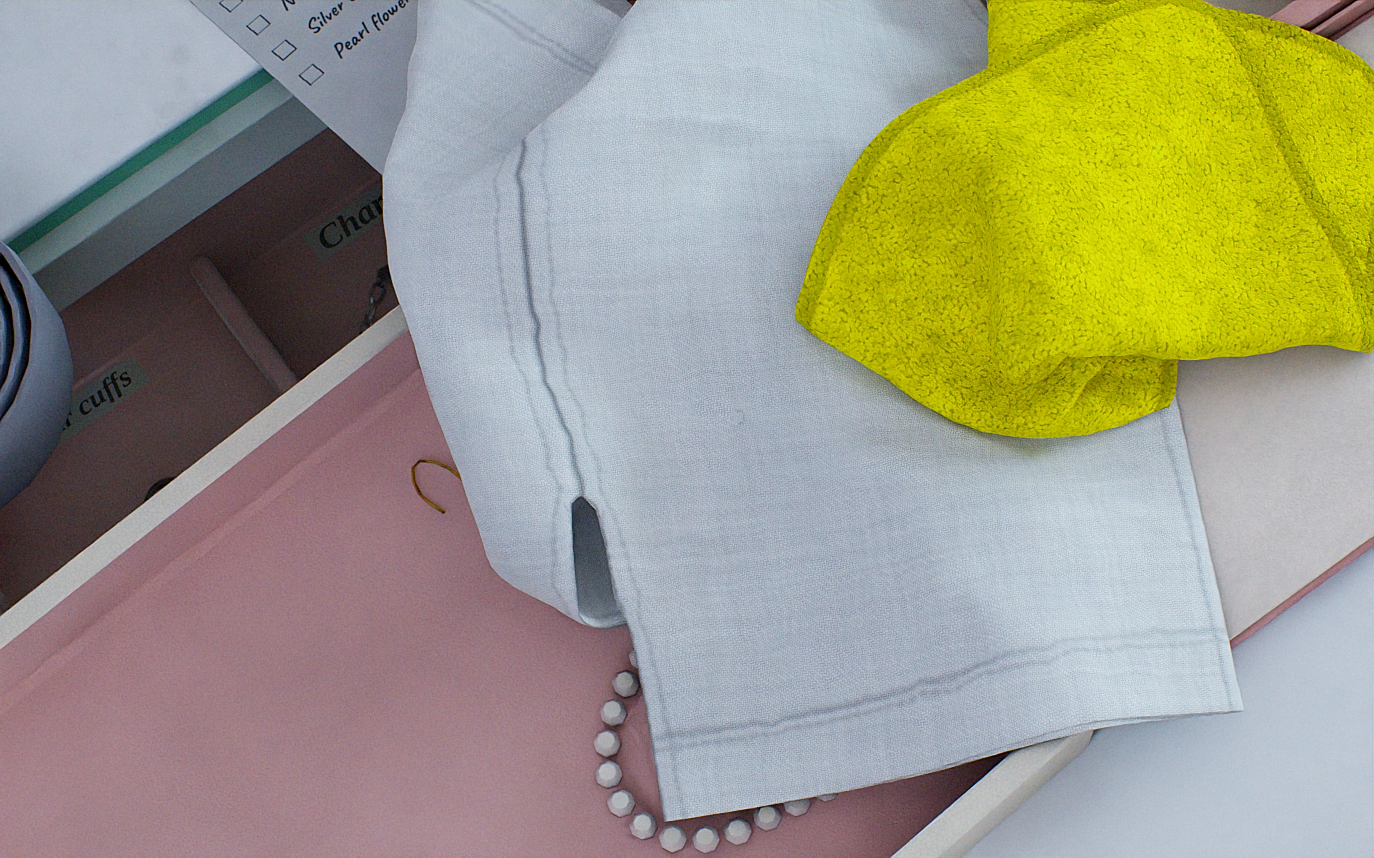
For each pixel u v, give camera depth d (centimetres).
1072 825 54.7
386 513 58.2
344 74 63.9
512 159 55.4
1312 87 58.3
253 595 57.6
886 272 56.0
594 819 54.9
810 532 55.4
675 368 56.5
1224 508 56.3
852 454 55.2
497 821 55.0
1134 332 54.4
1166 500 55.9
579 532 57.3
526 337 55.6
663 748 54.5
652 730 54.7
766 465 55.9
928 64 60.1
